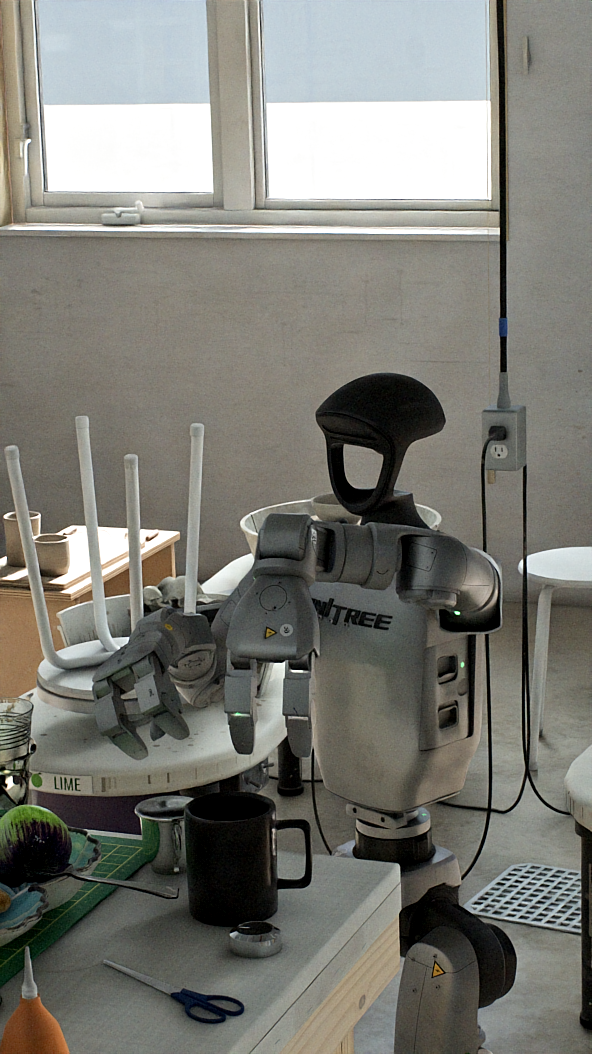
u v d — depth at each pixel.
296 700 2.232
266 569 2.267
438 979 2.621
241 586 2.782
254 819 2.279
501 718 5.692
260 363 6.850
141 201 7.038
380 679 2.606
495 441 4.599
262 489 6.938
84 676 4.293
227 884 2.286
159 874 2.439
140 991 2.160
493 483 6.590
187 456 7.001
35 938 2.279
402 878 2.676
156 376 6.979
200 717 4.393
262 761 4.442
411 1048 2.642
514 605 6.690
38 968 2.217
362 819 2.716
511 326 6.556
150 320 6.945
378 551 2.330
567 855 4.807
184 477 7.020
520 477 6.644
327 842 4.920
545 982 4.213
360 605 2.611
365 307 6.697
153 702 2.510
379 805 2.663
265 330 6.822
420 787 2.648
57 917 2.328
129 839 2.531
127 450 7.068
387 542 2.336
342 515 5.375
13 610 5.326
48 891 2.305
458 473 6.708
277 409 6.864
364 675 2.617
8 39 7.039
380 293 6.671
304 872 2.432
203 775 4.170
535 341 6.540
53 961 2.232
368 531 2.346
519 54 6.378
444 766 2.654
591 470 6.566
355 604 2.616
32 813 2.346
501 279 4.554
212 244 6.821
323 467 6.853
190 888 2.316
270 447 6.898
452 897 2.729
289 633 2.236
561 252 6.458
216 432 6.950
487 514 6.704
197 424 4.294
